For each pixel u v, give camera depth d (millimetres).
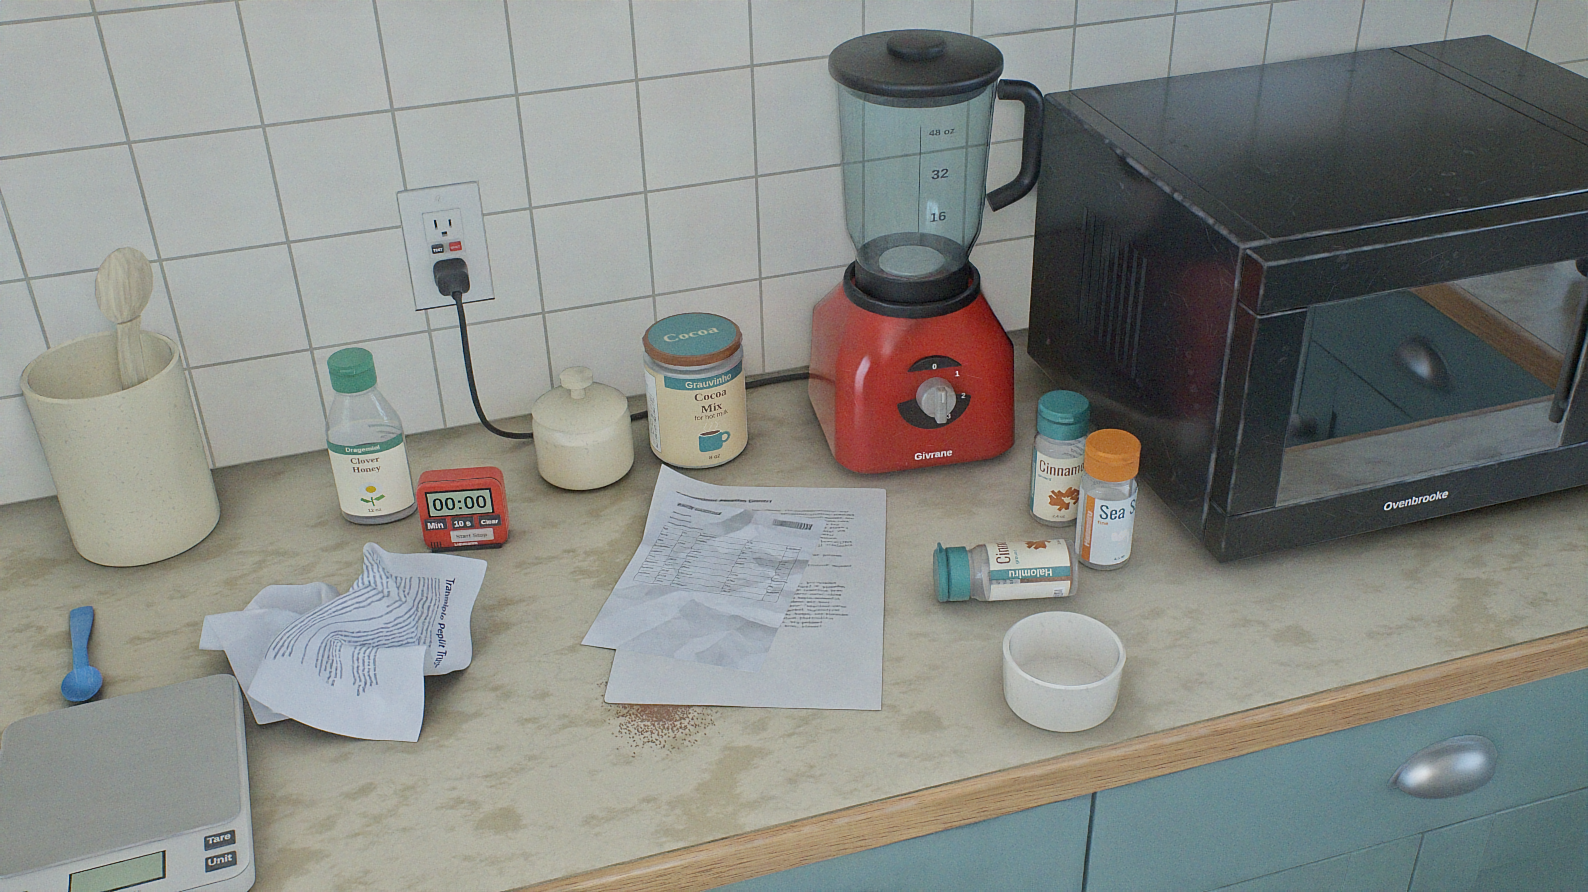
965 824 1114
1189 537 1344
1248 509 1262
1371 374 1238
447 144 1382
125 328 1232
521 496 1421
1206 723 1147
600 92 1399
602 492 1424
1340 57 1515
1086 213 1405
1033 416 1519
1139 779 1145
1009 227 1601
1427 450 1301
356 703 1163
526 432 1515
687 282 1522
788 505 1398
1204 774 1196
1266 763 1212
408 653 1155
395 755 1138
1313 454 1264
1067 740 1135
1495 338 1259
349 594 1161
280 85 1313
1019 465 1446
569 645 1240
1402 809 1297
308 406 1470
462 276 1414
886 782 1104
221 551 1359
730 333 1424
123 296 1201
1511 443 1327
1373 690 1175
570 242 1464
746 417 1471
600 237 1471
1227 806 1225
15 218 1304
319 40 1304
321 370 1455
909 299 1378
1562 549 1317
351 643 1181
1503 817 1348
